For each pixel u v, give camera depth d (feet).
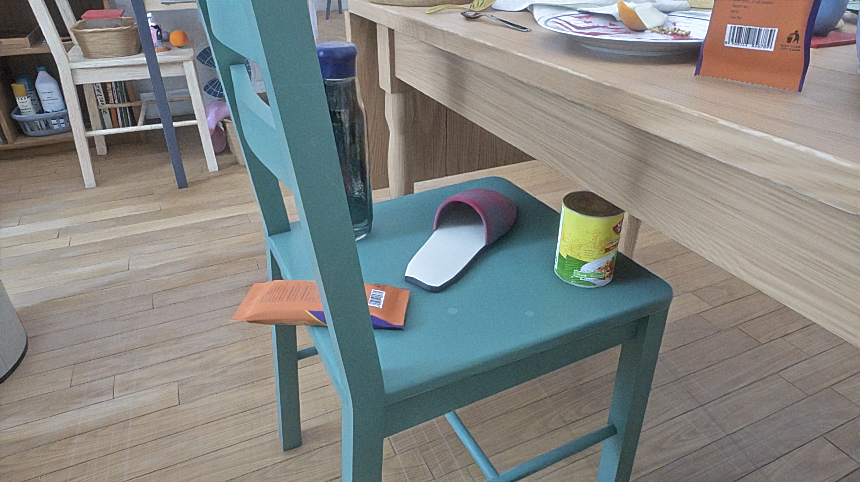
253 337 4.289
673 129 1.235
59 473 3.222
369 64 3.404
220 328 4.384
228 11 1.457
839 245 1.117
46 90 7.644
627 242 4.877
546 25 1.808
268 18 1.121
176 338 4.285
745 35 1.299
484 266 2.423
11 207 6.299
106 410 3.642
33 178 7.025
